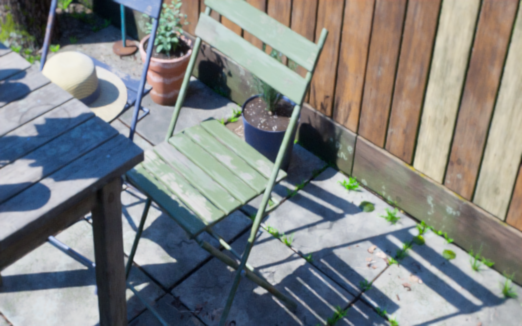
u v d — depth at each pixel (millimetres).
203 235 2701
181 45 3222
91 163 1652
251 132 2843
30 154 1667
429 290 2553
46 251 2615
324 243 2695
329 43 2808
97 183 1619
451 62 2471
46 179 1608
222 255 2052
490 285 2579
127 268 2406
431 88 2561
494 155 2478
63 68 2288
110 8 3716
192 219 2002
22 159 1653
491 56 2364
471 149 2535
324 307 2481
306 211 2813
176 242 2671
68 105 1804
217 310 2454
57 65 2298
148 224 2732
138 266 2591
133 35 3659
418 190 2751
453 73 2480
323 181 2942
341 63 2801
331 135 2962
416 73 2584
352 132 2887
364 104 2793
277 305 2480
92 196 1697
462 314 2482
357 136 2882
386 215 2816
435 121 2597
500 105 2399
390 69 2654
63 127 1741
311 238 2711
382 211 2831
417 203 2776
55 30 3625
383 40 2632
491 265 2637
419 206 2774
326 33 1941
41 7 3511
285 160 2911
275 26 2029
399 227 2772
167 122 3178
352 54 2749
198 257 2622
